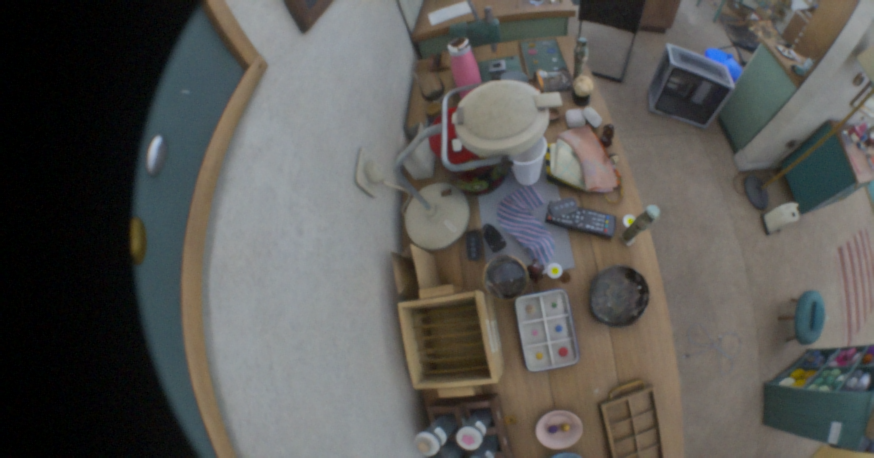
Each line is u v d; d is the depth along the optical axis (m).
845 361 0.665
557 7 0.786
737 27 1.610
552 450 0.488
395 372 0.459
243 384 0.107
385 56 0.578
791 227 1.483
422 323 0.529
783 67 0.879
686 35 2.108
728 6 2.183
